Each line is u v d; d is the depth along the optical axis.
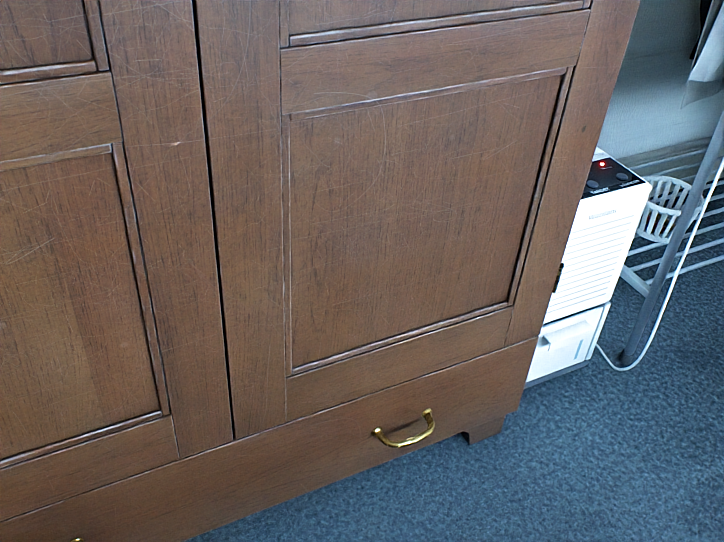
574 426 1.446
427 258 0.976
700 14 1.713
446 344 1.105
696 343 1.661
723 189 2.221
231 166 0.735
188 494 1.034
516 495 1.311
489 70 0.815
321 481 1.177
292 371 0.981
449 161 0.885
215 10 0.631
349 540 1.222
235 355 0.905
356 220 0.873
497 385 1.251
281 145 0.752
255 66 0.680
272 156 0.750
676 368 1.593
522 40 0.811
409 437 1.221
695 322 1.719
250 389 0.958
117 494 0.963
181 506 1.044
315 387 1.020
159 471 0.974
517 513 1.282
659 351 1.633
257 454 1.052
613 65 0.902
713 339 1.675
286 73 0.700
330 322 0.964
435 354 1.108
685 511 1.305
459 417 1.258
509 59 0.819
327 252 0.883
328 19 0.696
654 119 1.971
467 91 0.830
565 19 0.821
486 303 1.103
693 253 1.943
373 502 1.283
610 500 1.314
